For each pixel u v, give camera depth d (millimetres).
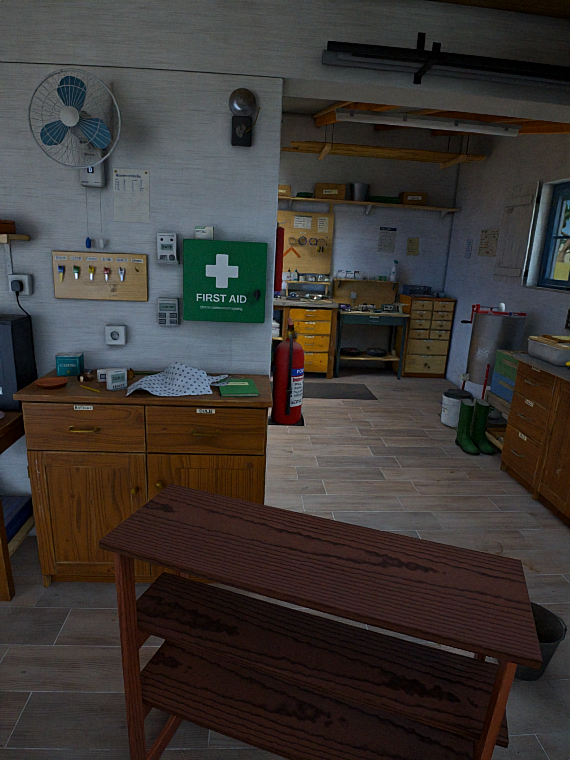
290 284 5994
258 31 1812
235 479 1896
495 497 3007
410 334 5789
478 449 3653
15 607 1881
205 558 1003
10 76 1794
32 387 1826
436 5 1825
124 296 2044
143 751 1245
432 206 5614
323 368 5625
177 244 2015
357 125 5529
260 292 1968
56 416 1779
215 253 1913
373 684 1010
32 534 2348
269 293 2099
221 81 1853
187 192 1960
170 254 1986
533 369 3016
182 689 1241
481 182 5157
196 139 1906
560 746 1422
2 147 1862
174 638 1111
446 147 5660
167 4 1765
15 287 1954
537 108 2026
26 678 1569
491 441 3746
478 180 5228
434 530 2606
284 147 5013
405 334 5855
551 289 3895
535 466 2961
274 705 1210
